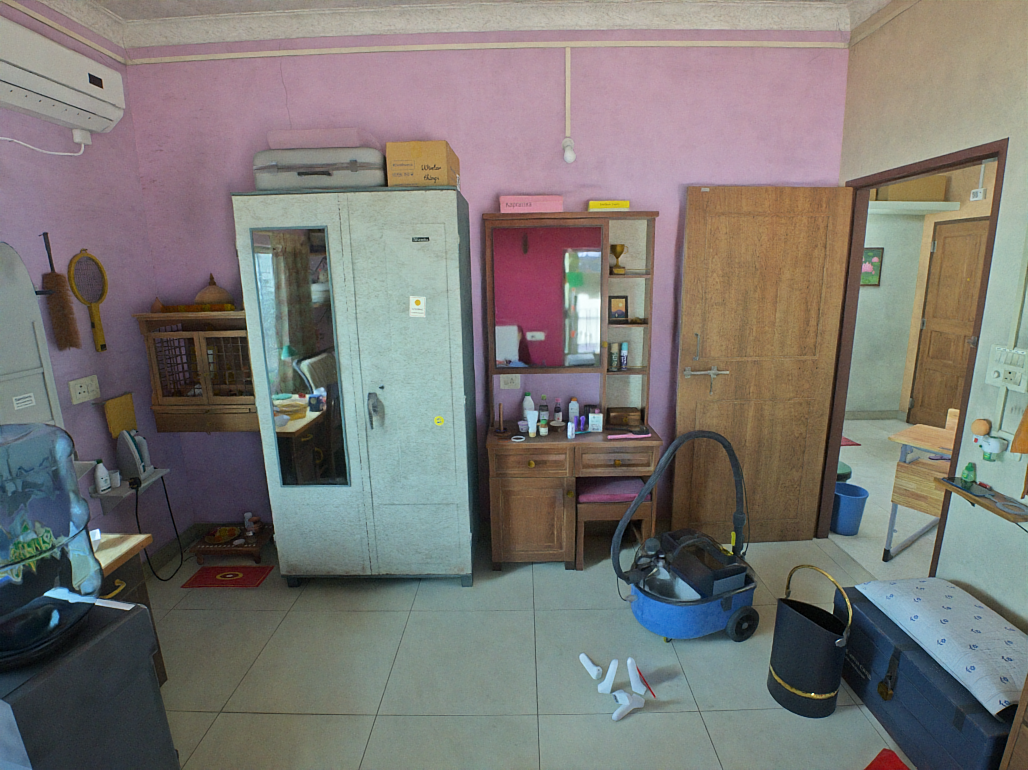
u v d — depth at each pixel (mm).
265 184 2233
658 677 1982
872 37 2336
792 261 2601
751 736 1706
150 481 2502
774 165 2639
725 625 2125
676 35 2508
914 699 1563
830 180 2653
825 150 2620
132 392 2606
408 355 2284
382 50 2518
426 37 2516
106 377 2435
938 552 2022
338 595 2536
